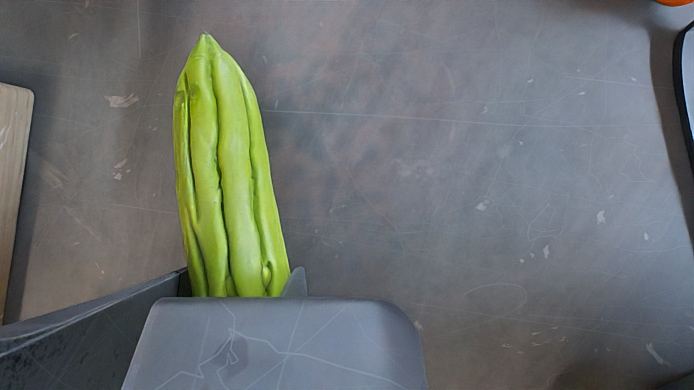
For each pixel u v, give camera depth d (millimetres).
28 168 172
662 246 139
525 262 146
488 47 142
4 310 180
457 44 143
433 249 150
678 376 142
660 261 140
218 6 154
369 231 153
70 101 166
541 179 143
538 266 146
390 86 148
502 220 146
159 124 162
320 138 153
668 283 140
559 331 146
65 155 169
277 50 152
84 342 86
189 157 125
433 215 149
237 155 125
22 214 174
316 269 158
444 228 149
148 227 166
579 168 141
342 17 148
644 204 139
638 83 136
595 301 144
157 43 159
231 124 125
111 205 168
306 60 151
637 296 142
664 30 133
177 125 127
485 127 144
